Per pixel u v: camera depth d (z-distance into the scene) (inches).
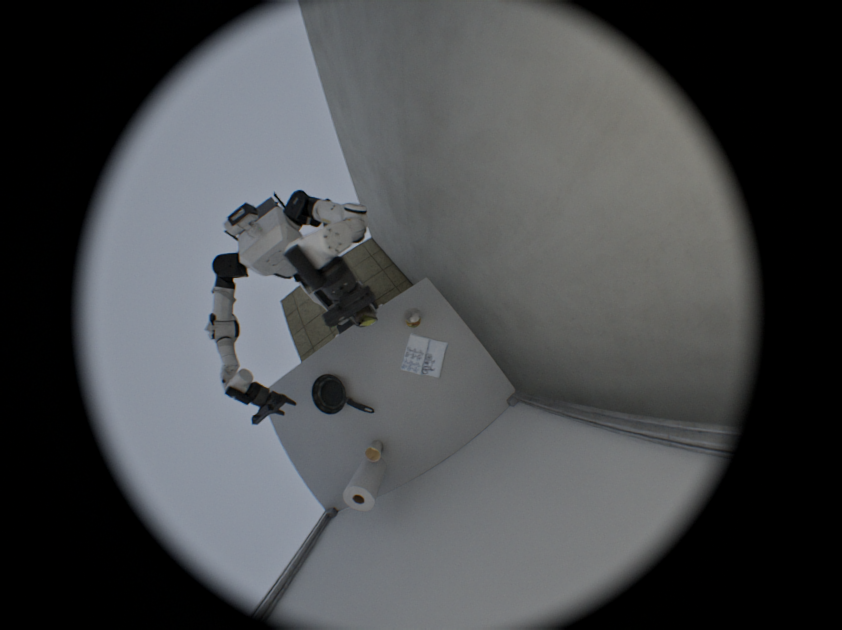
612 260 7.41
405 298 31.97
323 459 20.72
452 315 30.77
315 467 19.89
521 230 14.08
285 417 23.06
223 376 12.27
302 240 9.20
